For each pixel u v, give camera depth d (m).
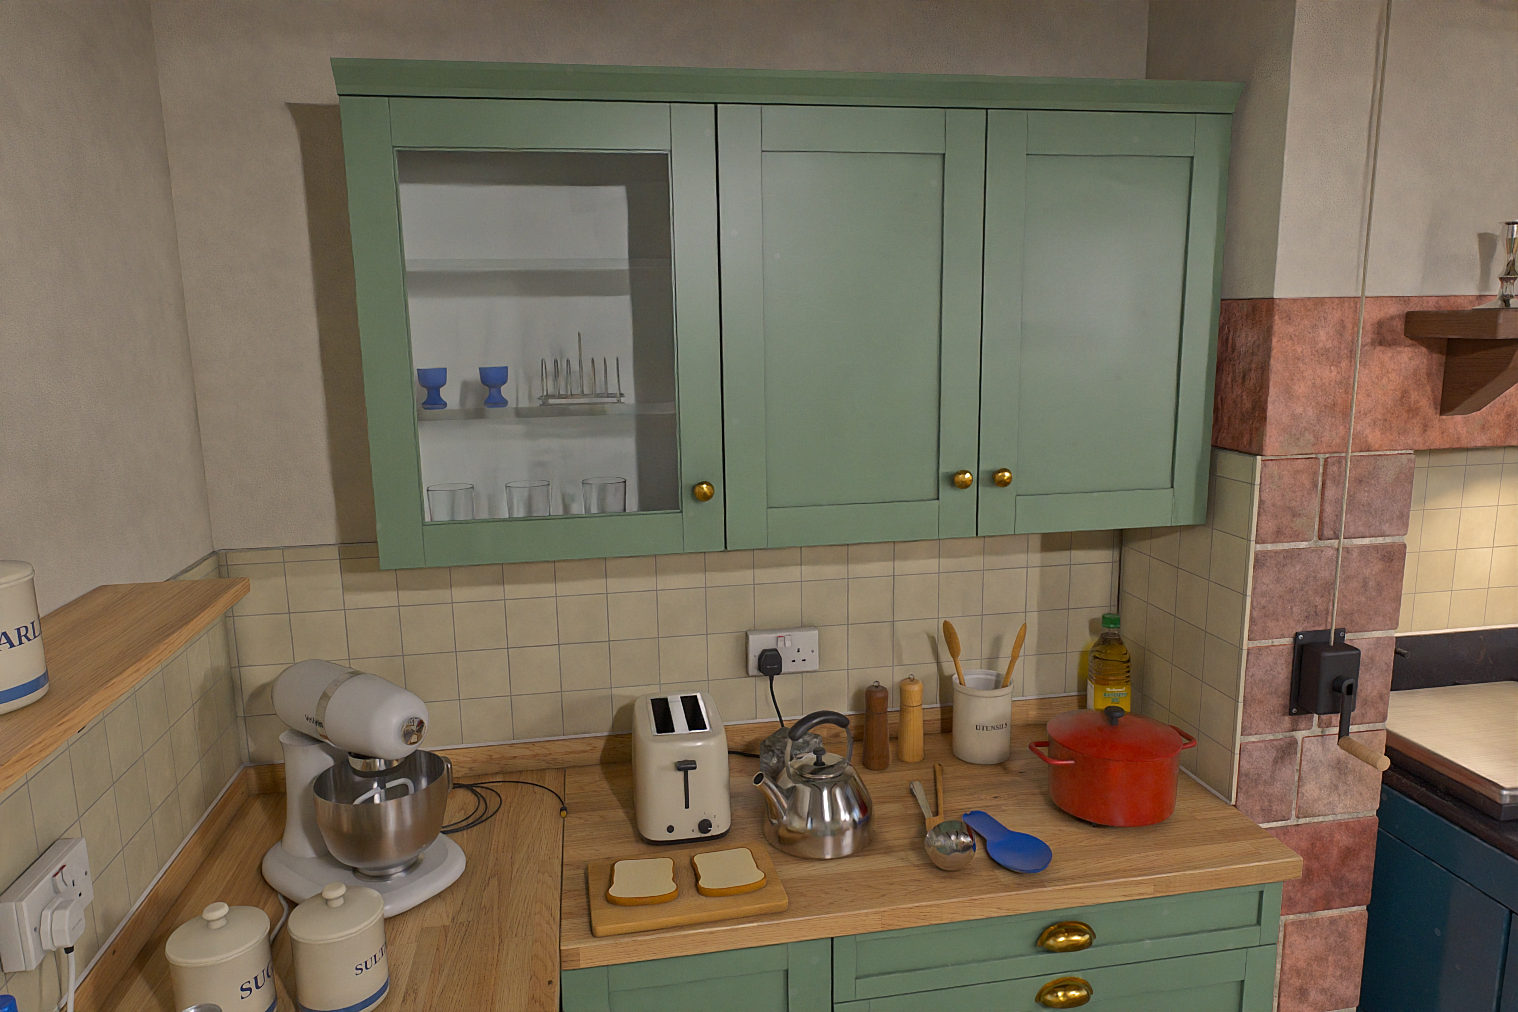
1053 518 1.790
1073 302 1.733
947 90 1.610
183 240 1.764
